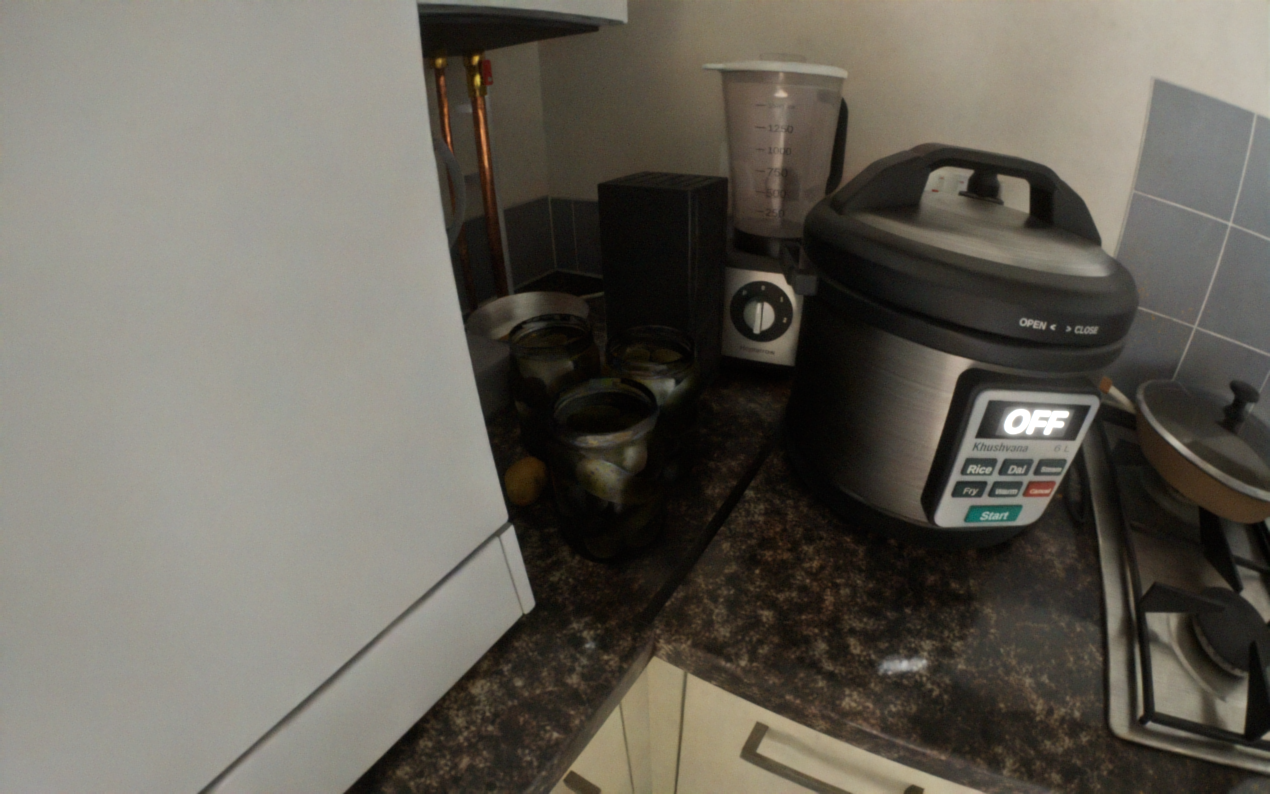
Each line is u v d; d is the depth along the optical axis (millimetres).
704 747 491
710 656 353
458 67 720
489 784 271
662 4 688
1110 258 317
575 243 1020
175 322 135
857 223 364
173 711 150
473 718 311
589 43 786
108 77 89
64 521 109
